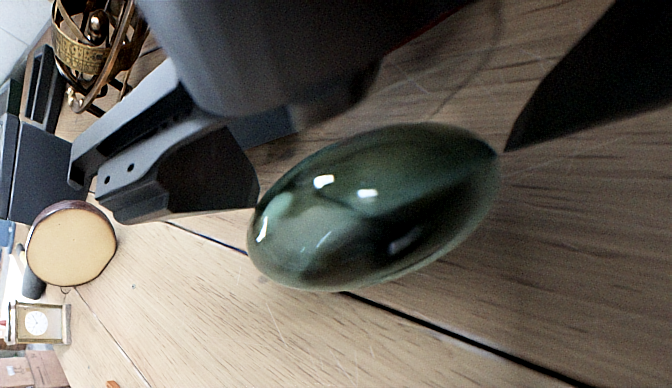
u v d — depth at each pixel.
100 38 0.206
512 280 0.088
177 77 0.064
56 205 0.257
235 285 0.175
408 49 0.109
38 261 0.312
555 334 0.081
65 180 0.353
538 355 0.084
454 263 0.098
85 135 0.096
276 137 0.149
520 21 0.087
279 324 0.151
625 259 0.073
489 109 0.092
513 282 0.088
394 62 0.113
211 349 0.191
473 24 0.096
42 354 2.036
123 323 0.292
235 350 0.174
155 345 0.245
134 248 0.277
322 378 0.133
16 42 0.722
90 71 0.204
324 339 0.132
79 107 0.236
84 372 0.377
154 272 0.248
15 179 0.330
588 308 0.077
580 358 0.078
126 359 0.285
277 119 0.135
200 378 0.199
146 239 0.260
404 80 0.110
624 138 0.073
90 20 0.201
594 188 0.077
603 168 0.076
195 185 0.092
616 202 0.074
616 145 0.074
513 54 0.088
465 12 0.097
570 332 0.079
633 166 0.072
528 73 0.086
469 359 0.095
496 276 0.090
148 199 0.092
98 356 0.341
